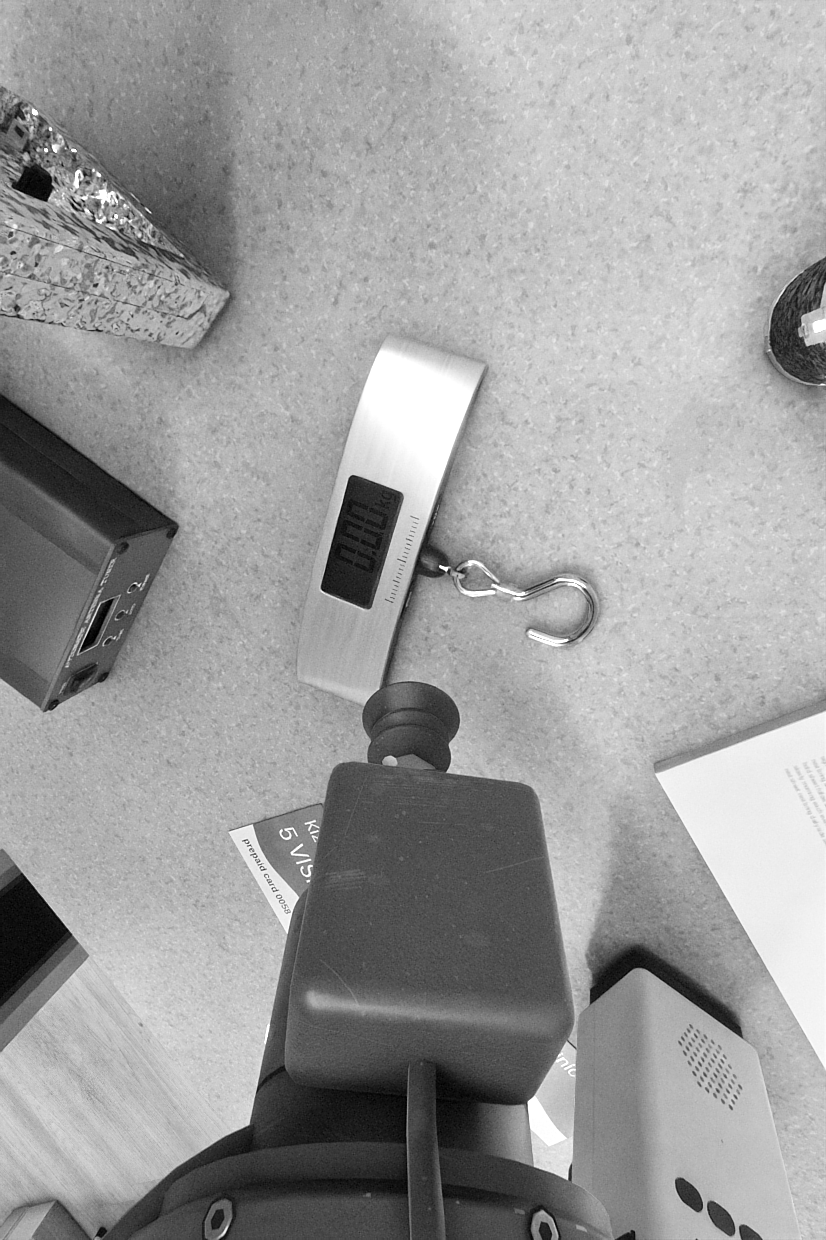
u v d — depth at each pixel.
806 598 0.212
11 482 0.232
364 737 0.272
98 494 0.247
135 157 0.224
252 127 0.212
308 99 0.205
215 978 0.341
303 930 0.075
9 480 0.232
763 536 0.209
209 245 0.227
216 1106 0.374
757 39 0.173
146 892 0.335
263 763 0.290
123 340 0.246
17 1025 0.656
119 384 0.252
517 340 0.211
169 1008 0.358
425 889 0.080
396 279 0.214
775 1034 0.264
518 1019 0.070
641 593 0.225
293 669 0.271
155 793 0.312
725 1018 0.259
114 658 0.291
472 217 0.203
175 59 0.212
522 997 0.071
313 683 0.259
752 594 0.215
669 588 0.222
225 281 0.229
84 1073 1.690
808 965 0.243
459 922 0.077
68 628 0.246
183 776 0.304
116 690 0.299
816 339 0.146
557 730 0.248
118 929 0.349
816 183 0.179
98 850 0.335
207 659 0.281
